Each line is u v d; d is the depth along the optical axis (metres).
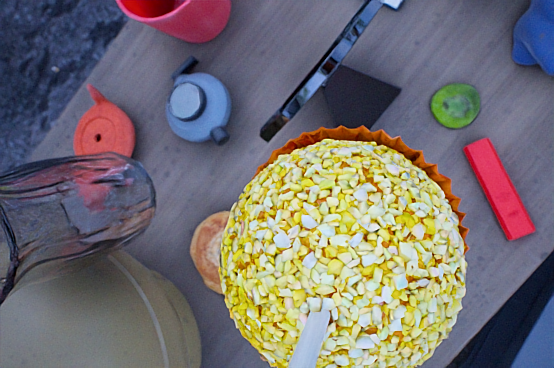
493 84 0.457
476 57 0.464
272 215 0.149
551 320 1.030
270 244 0.145
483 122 0.456
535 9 0.434
